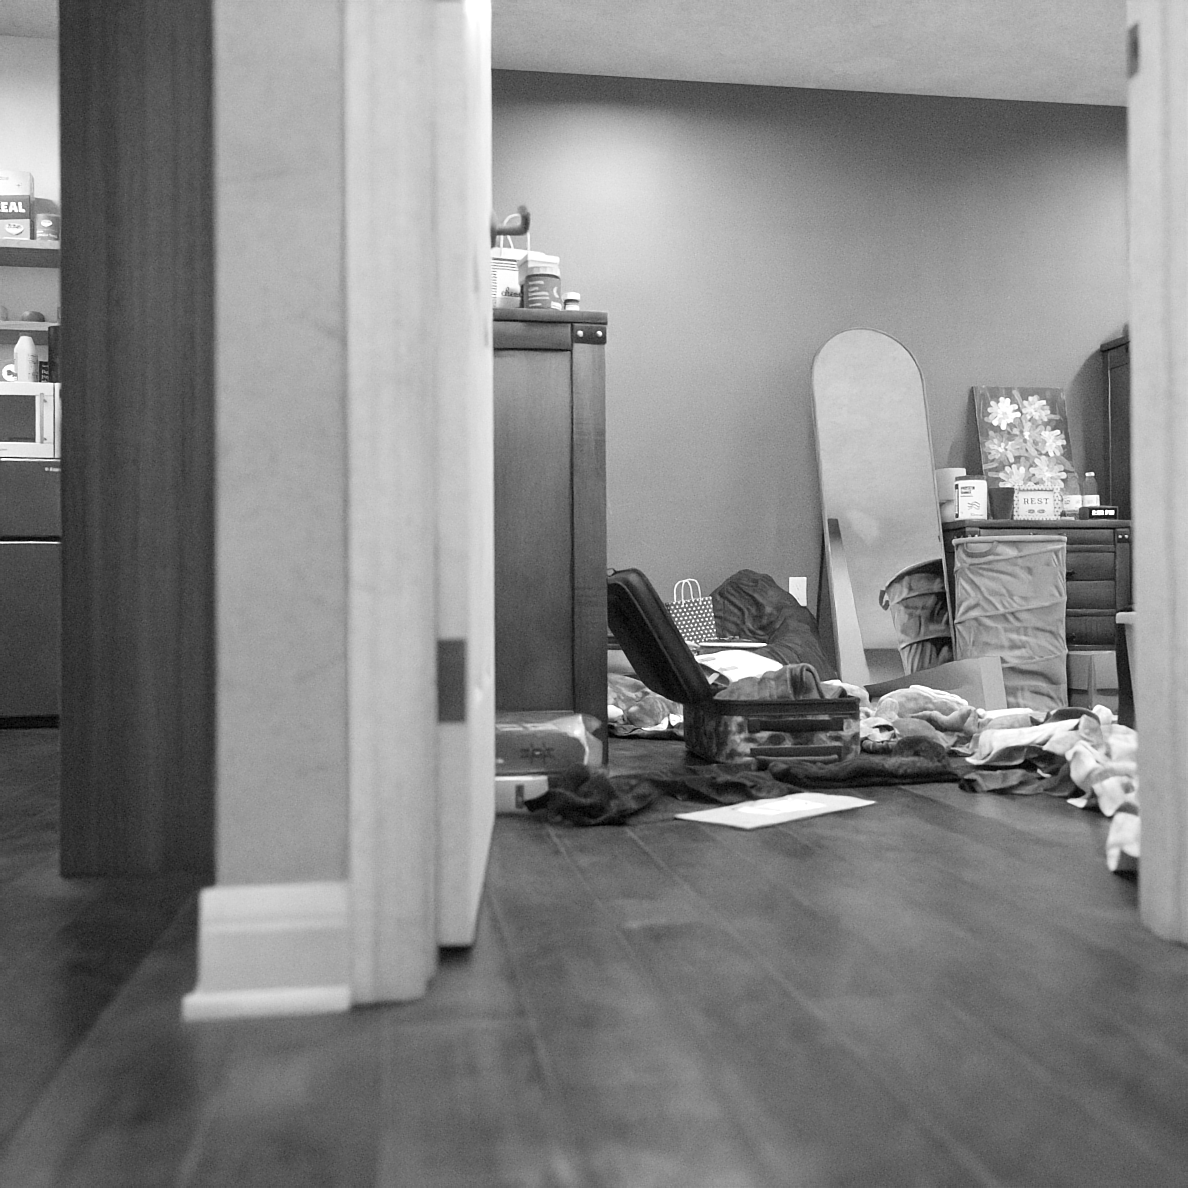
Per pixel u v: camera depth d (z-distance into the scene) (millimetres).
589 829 2055
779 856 1821
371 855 1150
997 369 5059
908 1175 799
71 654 1724
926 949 1323
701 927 1419
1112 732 2527
